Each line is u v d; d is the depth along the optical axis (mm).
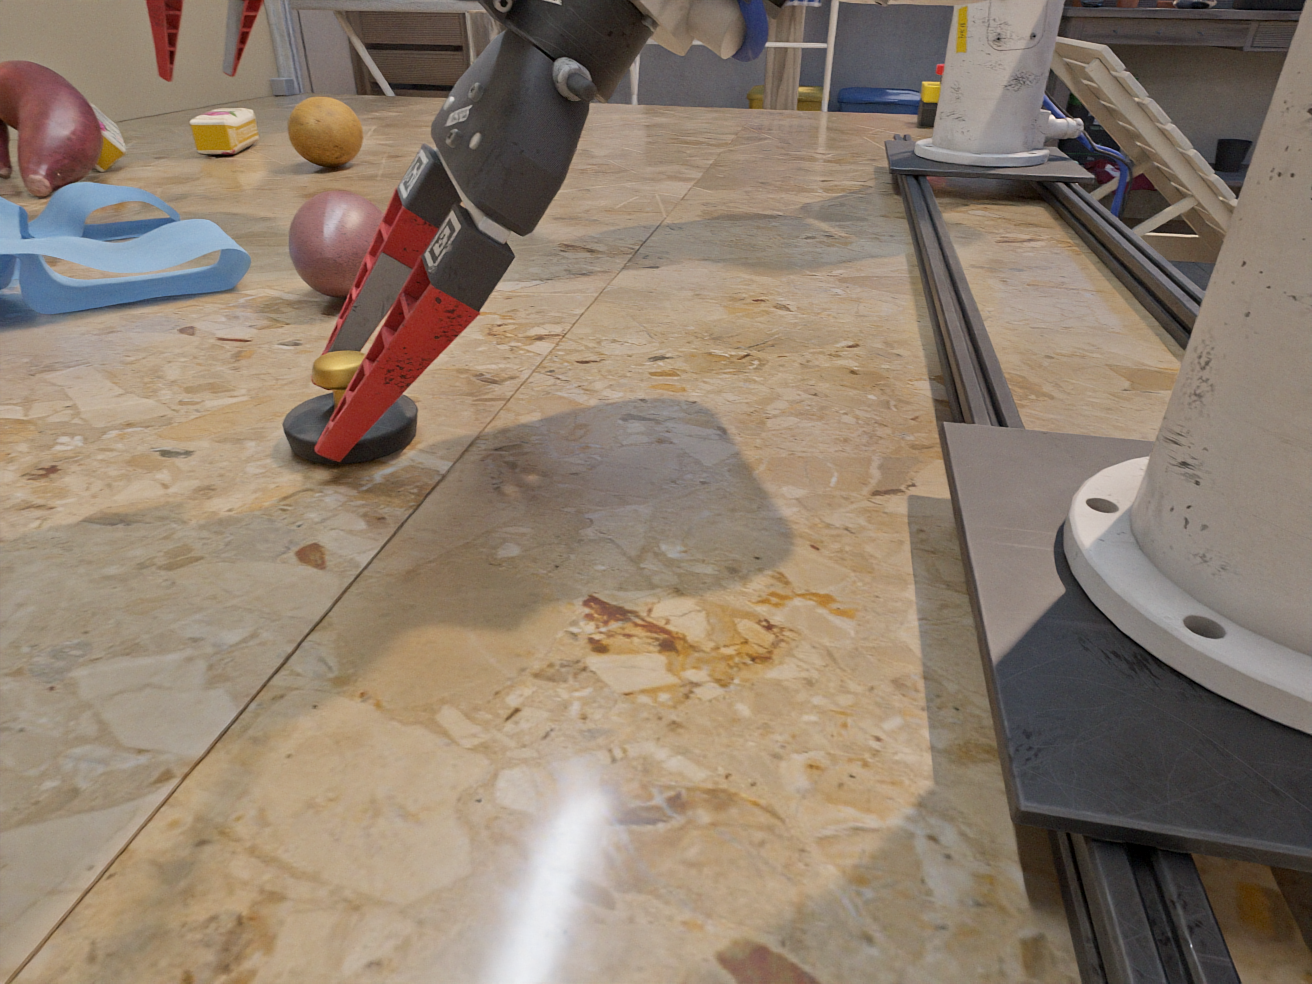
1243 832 162
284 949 167
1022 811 168
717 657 243
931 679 236
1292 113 176
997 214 744
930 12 3786
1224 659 191
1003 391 358
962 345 405
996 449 299
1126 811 166
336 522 299
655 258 607
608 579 274
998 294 543
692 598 266
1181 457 210
